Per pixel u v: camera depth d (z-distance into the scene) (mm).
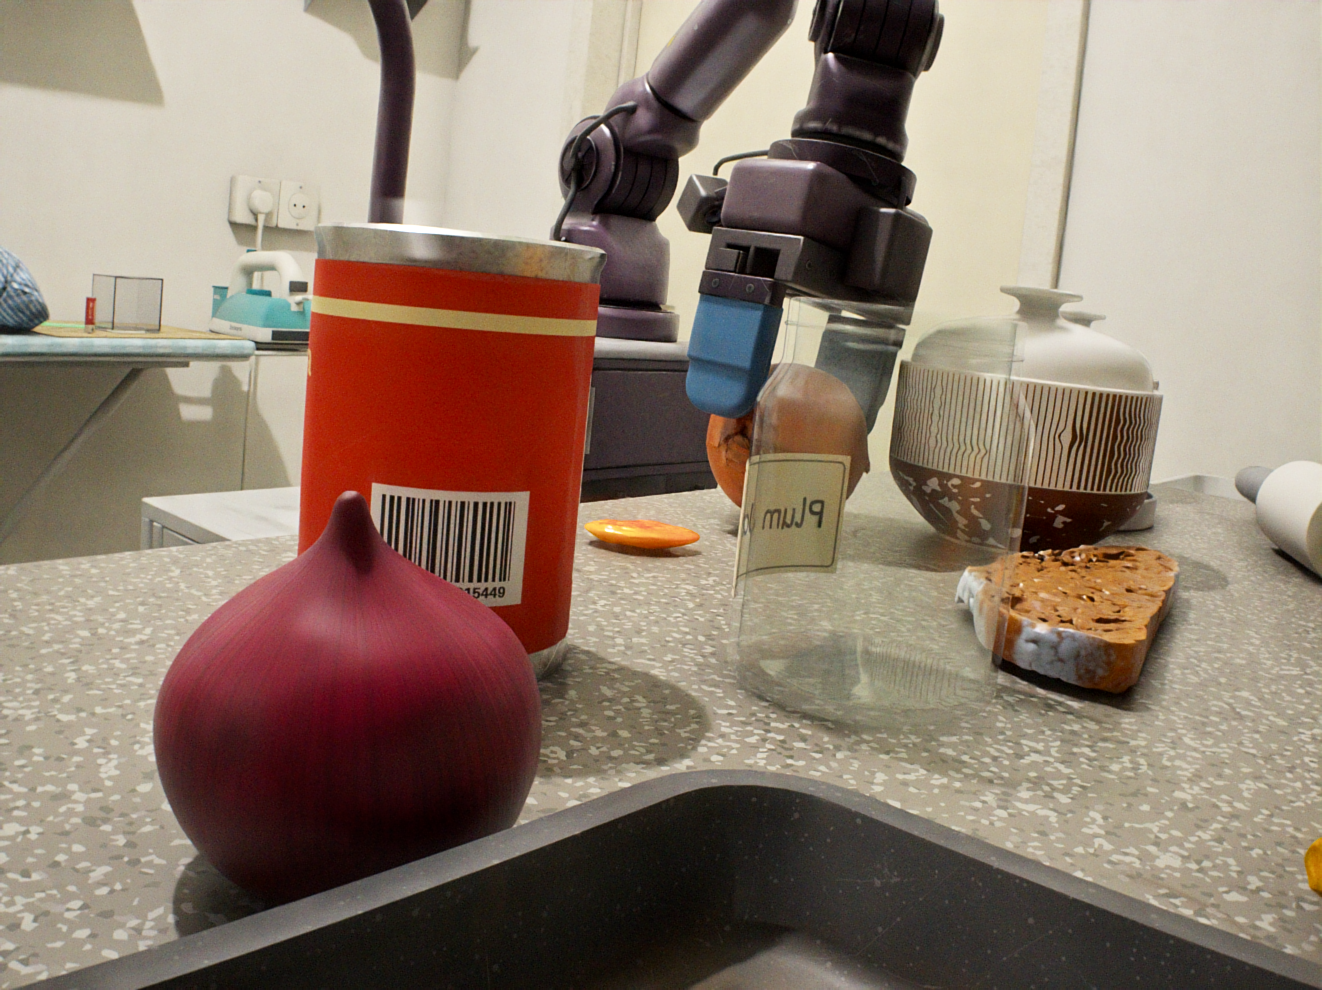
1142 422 494
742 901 175
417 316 258
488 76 2175
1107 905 148
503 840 151
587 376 291
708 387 498
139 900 166
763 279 479
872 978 164
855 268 494
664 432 937
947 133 1704
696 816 174
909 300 504
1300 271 1319
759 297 479
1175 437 1428
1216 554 581
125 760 213
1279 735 302
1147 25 1410
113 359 1441
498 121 2163
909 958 162
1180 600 462
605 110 910
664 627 350
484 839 150
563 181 930
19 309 1336
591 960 156
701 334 501
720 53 823
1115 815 241
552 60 2067
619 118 896
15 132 1581
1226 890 209
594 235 909
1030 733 288
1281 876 216
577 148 902
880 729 282
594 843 158
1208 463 1404
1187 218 1400
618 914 160
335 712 155
